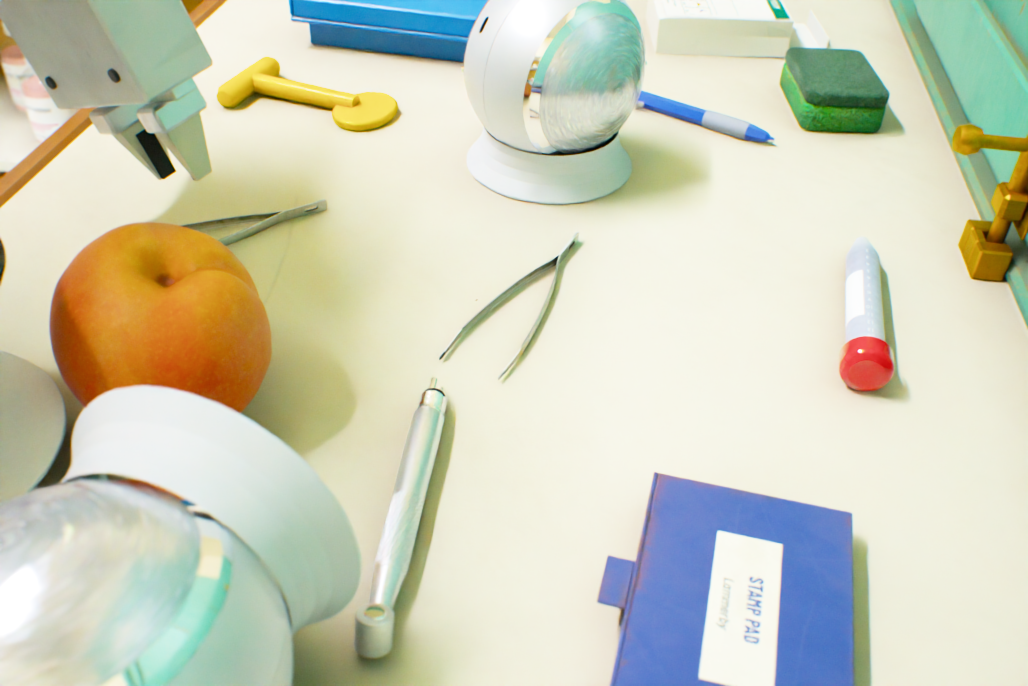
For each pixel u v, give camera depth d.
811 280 0.489
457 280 0.477
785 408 0.413
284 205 0.525
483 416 0.403
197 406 0.261
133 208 0.517
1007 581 0.346
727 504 0.351
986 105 0.554
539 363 0.430
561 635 0.322
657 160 0.580
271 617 0.245
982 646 0.325
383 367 0.424
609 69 0.497
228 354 0.350
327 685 0.305
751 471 0.384
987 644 0.326
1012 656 0.322
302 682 0.305
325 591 0.280
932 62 0.687
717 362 0.436
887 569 0.349
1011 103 0.517
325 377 0.418
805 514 0.349
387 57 0.683
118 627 0.213
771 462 0.388
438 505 0.364
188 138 0.451
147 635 0.216
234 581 0.237
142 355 0.337
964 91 0.594
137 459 0.256
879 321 0.435
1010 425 0.410
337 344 0.435
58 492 0.240
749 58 0.706
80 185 0.533
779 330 0.456
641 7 0.779
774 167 0.579
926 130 0.625
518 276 0.482
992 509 0.373
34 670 0.205
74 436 0.286
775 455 0.391
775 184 0.563
